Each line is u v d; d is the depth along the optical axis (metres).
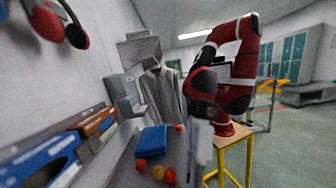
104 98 0.560
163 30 2.976
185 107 1.919
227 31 0.464
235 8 2.452
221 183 0.676
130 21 1.371
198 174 0.238
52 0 0.369
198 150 0.236
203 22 2.921
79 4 0.498
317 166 1.074
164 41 4.044
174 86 1.110
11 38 0.251
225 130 0.698
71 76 0.390
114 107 0.521
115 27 0.864
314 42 2.895
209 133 0.247
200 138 0.242
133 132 0.854
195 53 5.641
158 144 0.652
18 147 0.226
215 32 0.499
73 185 0.331
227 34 0.469
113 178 0.502
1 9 0.186
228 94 0.486
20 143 0.230
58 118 0.322
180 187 0.439
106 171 0.482
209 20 2.860
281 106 2.371
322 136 1.412
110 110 0.484
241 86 0.435
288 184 0.971
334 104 2.087
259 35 0.396
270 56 3.916
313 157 1.167
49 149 0.233
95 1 0.638
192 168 0.512
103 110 0.470
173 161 0.571
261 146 1.427
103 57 0.618
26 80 0.265
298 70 3.158
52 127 0.294
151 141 0.698
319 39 2.876
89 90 0.466
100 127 0.397
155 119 1.191
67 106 0.356
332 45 2.676
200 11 2.304
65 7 0.347
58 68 0.348
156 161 0.591
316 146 1.288
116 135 0.610
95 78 0.518
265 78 1.462
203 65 0.455
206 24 3.103
